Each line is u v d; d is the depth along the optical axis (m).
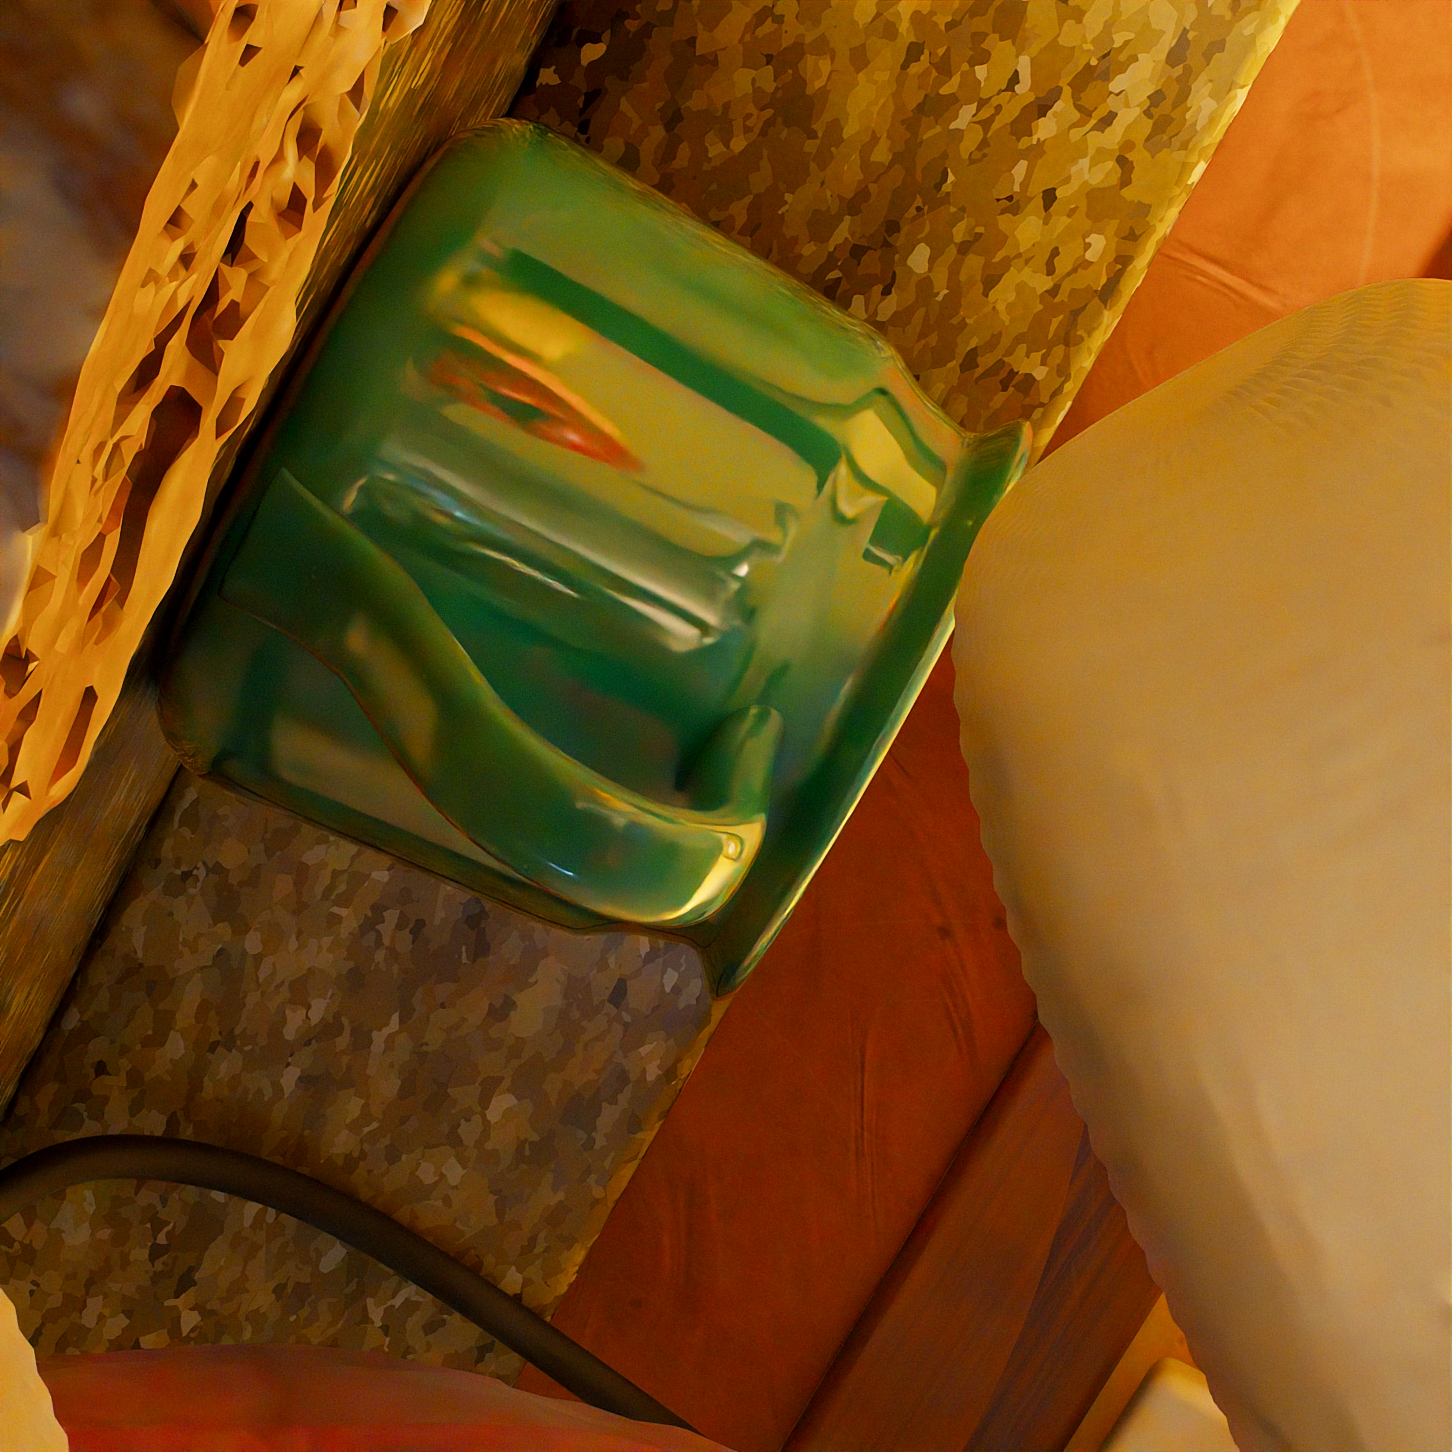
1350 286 0.530
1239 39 0.497
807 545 0.415
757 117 0.507
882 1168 0.575
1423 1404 0.090
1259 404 0.094
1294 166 0.526
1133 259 0.507
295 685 0.416
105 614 0.227
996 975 0.564
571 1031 0.546
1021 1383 0.577
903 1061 0.570
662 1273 0.583
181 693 0.424
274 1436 0.221
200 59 0.171
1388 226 0.527
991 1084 0.569
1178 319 0.534
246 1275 0.562
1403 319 0.094
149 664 0.431
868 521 0.420
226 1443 0.220
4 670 0.210
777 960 0.567
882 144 0.506
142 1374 0.231
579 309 0.415
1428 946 0.089
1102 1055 0.093
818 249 0.511
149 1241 0.562
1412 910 0.089
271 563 0.409
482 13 0.416
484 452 0.408
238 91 0.186
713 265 0.428
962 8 0.500
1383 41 0.520
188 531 0.233
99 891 0.521
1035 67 0.501
